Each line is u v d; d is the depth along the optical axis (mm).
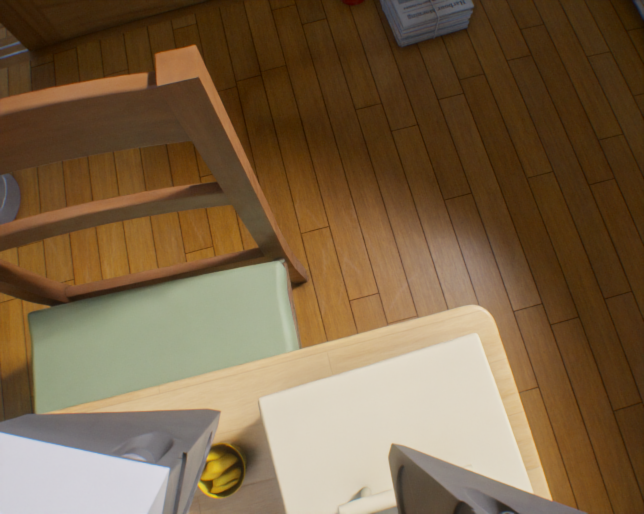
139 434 82
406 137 1166
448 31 1222
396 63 1222
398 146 1162
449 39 1230
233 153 411
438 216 1111
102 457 62
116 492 56
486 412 273
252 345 614
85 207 499
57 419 80
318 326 1064
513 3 1248
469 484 96
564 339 1025
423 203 1121
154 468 62
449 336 361
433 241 1097
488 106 1175
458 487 91
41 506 50
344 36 1251
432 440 271
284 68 1236
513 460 265
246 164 462
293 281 1027
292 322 640
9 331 1103
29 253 1150
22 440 61
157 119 364
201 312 629
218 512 339
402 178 1140
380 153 1160
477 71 1202
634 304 1034
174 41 1280
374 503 239
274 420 279
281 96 1216
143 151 1200
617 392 990
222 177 446
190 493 100
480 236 1093
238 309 627
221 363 611
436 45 1228
